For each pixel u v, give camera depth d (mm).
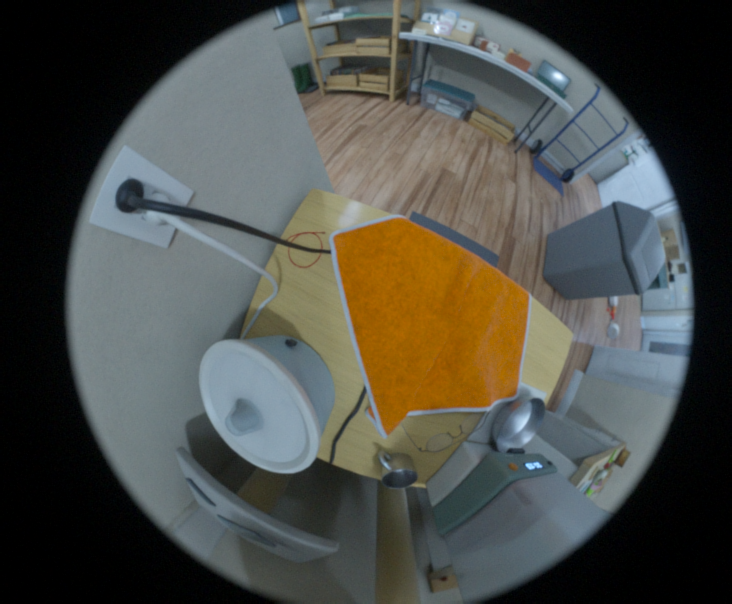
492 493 122
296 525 223
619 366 446
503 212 854
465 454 229
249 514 84
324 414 194
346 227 280
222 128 77
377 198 856
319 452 266
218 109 53
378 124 882
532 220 854
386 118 886
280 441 156
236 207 175
